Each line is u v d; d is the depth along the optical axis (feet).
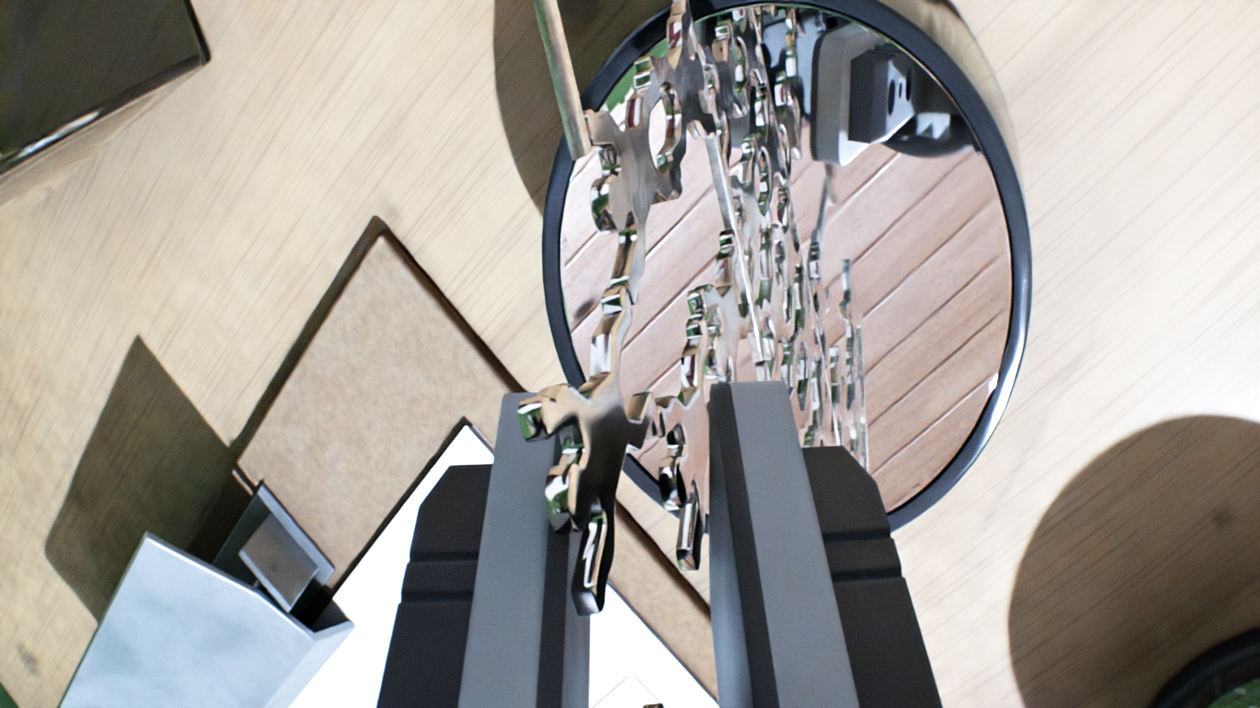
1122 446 0.591
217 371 0.750
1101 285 0.562
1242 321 0.545
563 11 0.588
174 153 0.692
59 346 0.791
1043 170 0.549
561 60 0.264
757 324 0.439
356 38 0.626
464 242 0.657
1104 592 0.628
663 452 0.559
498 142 0.627
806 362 0.520
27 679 0.986
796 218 0.495
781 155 0.486
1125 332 0.567
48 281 0.769
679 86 0.366
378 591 0.758
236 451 0.773
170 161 0.695
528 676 0.210
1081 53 0.521
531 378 0.680
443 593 0.251
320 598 0.785
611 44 0.588
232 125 0.671
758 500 0.252
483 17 0.601
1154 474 0.592
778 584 0.229
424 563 0.259
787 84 0.474
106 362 0.780
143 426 0.793
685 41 0.383
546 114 0.613
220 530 0.790
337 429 0.720
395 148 0.646
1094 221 0.551
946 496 0.634
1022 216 0.465
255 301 0.717
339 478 0.736
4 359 0.818
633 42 0.484
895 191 0.478
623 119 0.500
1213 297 0.545
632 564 0.695
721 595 0.281
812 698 0.202
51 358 0.798
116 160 0.708
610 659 0.723
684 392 0.339
